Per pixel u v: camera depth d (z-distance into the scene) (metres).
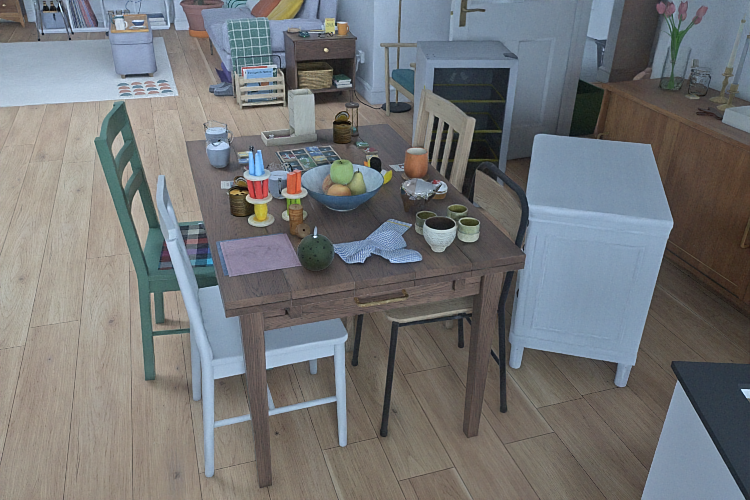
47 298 2.974
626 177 2.461
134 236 2.212
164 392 2.449
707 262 2.823
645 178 2.456
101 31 7.884
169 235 1.692
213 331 2.021
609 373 2.590
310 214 2.089
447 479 2.119
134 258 2.251
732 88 2.872
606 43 6.210
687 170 2.857
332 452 2.208
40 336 2.732
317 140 2.675
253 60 5.447
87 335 2.742
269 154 2.531
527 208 2.019
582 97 4.821
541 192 2.331
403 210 2.126
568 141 2.790
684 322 2.900
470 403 2.196
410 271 1.797
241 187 2.094
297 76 5.377
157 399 2.416
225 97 5.690
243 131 4.949
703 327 2.870
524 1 4.012
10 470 2.125
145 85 5.906
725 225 2.705
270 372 2.557
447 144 2.577
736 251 2.671
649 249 2.229
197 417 2.340
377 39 5.358
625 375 2.490
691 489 1.330
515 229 2.085
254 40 5.398
